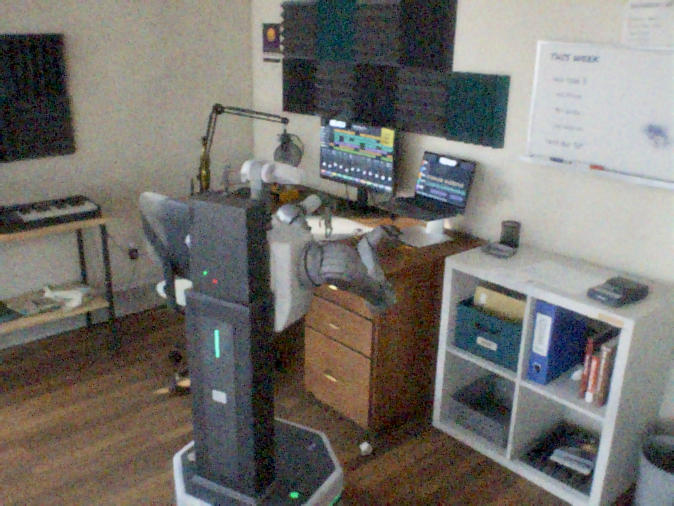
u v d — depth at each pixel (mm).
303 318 3900
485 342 2609
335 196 3620
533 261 2604
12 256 3383
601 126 2449
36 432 2759
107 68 3456
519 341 2487
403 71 3084
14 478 2475
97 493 2411
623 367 2145
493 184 2882
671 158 2280
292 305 1911
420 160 3171
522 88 2679
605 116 2429
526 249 2743
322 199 2660
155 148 3756
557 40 2522
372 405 2726
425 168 3043
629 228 2459
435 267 2752
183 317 3877
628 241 2472
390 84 3187
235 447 1968
